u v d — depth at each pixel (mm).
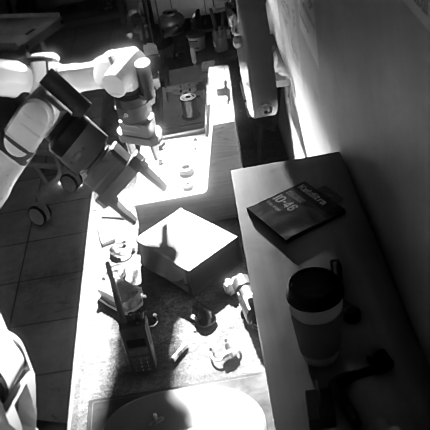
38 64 1933
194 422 1452
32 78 1929
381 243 1056
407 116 796
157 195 2083
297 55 1658
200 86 2440
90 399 1624
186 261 1837
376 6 848
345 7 1030
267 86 1251
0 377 1935
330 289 846
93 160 1354
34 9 6104
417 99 744
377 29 863
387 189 959
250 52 1227
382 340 917
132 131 1950
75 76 1905
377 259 1044
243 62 1335
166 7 3453
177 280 1845
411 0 694
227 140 1956
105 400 1610
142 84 1836
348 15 1019
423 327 874
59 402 2768
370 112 986
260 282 1045
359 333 933
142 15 3309
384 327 934
